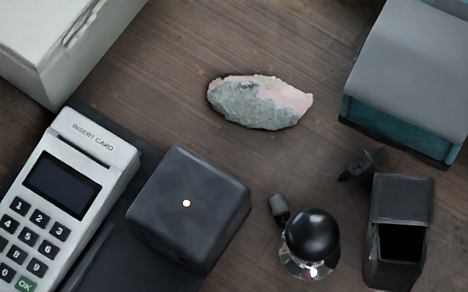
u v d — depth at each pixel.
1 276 1.169
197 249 1.140
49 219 1.174
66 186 1.180
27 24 1.154
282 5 1.294
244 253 1.215
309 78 1.269
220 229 1.147
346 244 1.217
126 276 1.199
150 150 1.237
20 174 1.188
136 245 1.208
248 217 1.226
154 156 1.235
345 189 1.234
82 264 1.187
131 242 1.209
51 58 1.159
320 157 1.244
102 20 1.215
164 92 1.266
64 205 1.177
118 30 1.271
